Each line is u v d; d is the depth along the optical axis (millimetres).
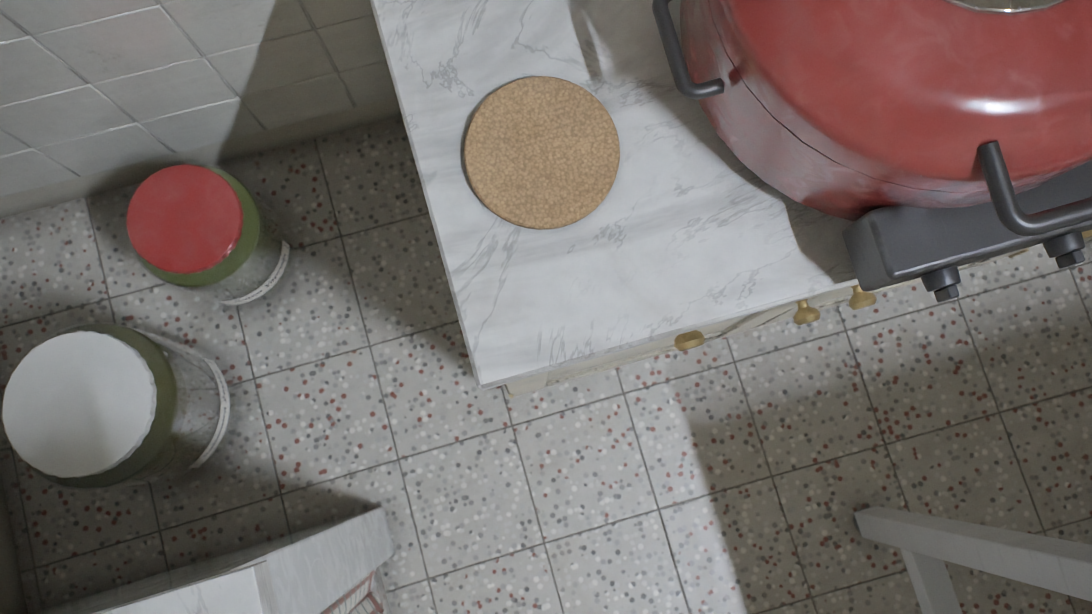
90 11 1132
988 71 699
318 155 1703
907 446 1640
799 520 1618
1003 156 718
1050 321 1676
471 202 914
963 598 1603
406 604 1587
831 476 1630
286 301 1663
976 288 1684
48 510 1603
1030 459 1639
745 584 1600
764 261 909
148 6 1154
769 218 916
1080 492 1632
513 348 893
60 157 1493
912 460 1636
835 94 719
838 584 1603
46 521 1601
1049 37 701
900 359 1662
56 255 1669
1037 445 1643
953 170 726
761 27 732
